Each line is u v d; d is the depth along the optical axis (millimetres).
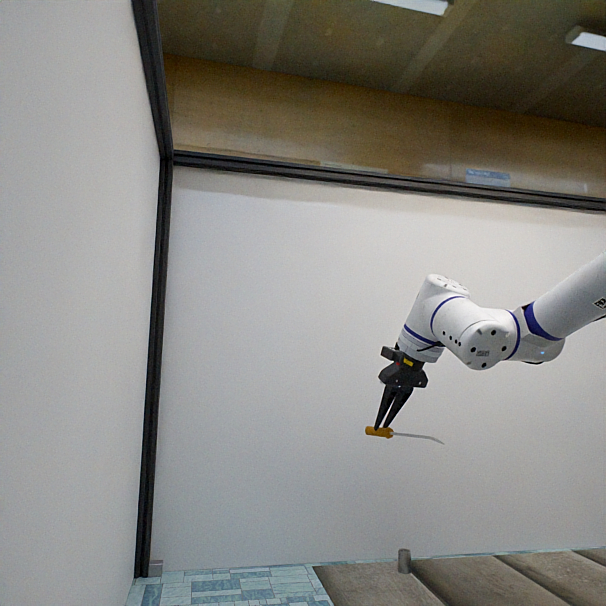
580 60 4005
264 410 1240
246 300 1263
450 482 1322
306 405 1264
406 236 1381
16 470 345
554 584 1122
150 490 1133
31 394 368
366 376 1307
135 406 986
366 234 1356
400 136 4470
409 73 4227
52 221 397
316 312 1299
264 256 1287
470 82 4339
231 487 1201
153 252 1179
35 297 366
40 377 387
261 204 1302
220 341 1237
